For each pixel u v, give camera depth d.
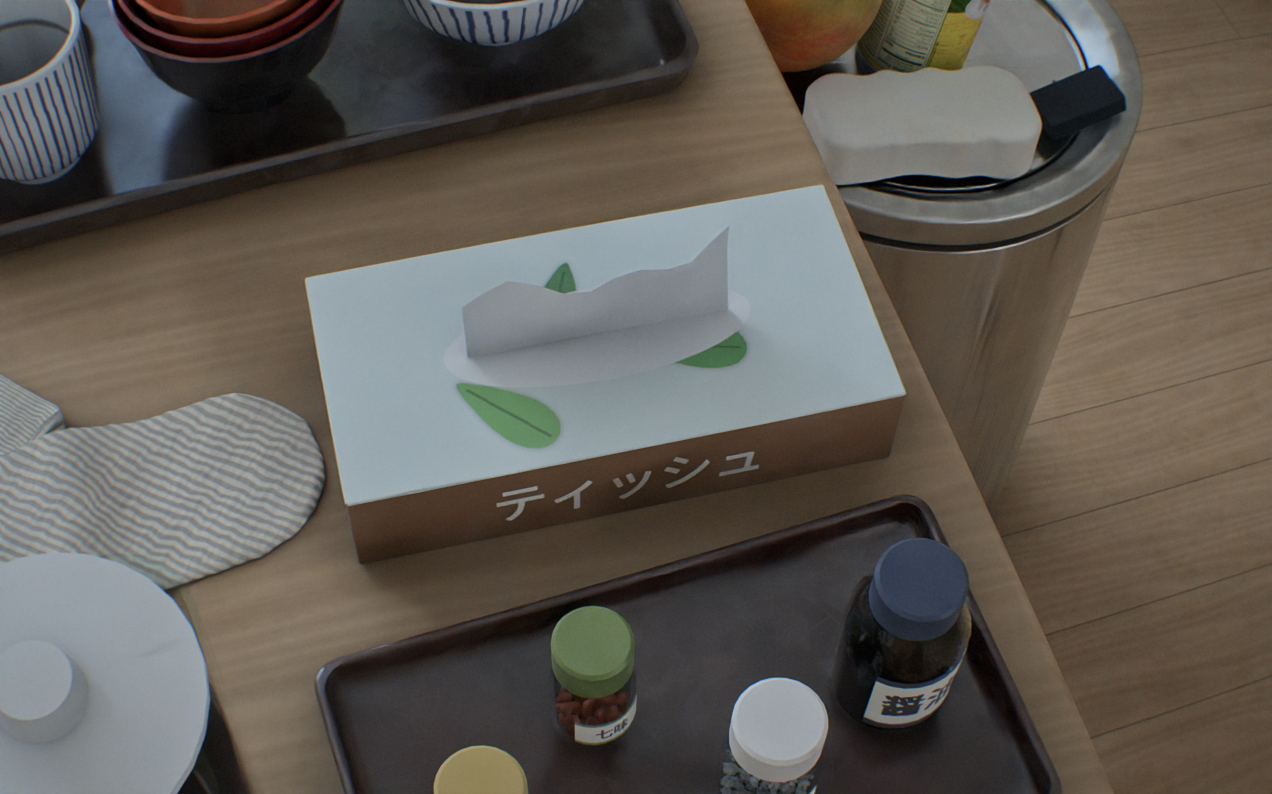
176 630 0.517
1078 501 1.683
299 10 0.849
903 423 0.833
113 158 0.903
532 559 0.788
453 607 0.774
